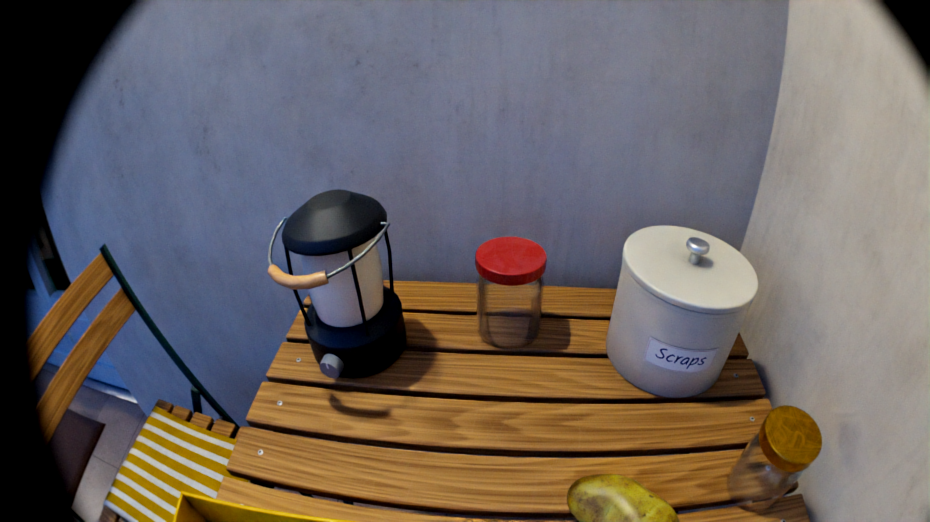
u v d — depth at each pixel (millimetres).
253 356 823
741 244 629
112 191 567
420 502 366
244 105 503
